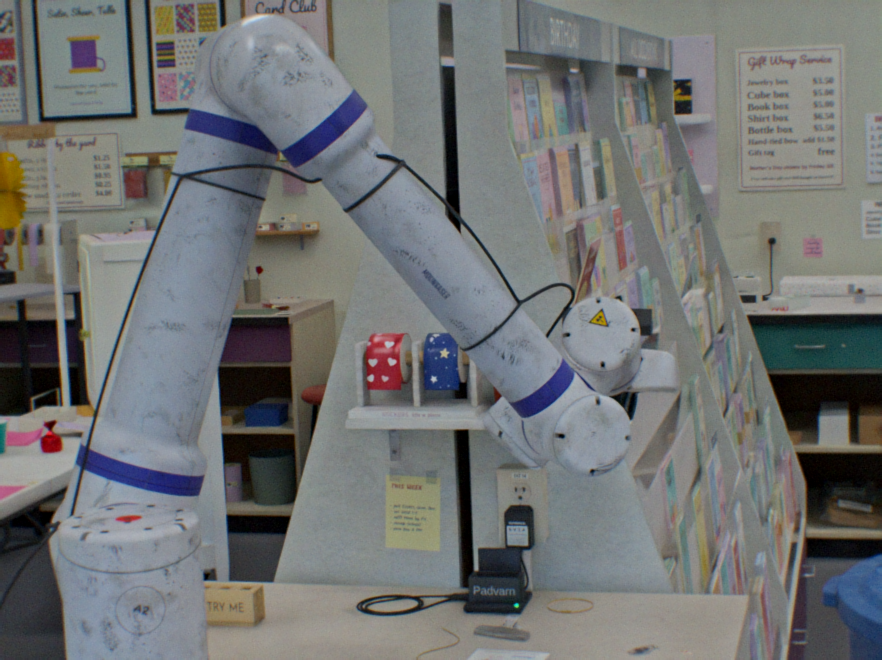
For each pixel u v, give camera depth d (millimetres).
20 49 7482
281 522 6968
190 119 2059
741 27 6760
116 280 5626
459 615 2580
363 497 2774
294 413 6833
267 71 1902
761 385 5012
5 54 7508
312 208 7277
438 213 2002
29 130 5280
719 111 6823
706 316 4540
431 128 2667
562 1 6913
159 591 1857
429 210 1991
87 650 1865
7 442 5126
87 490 2041
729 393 4446
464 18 2632
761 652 3539
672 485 3230
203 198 2035
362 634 2505
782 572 4388
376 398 2747
